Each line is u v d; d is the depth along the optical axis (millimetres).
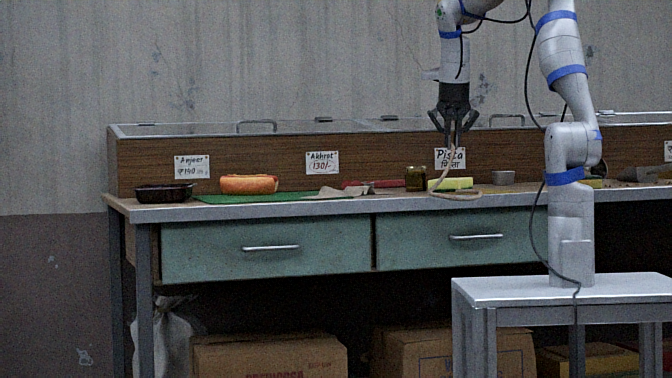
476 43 3567
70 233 3254
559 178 2309
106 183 3275
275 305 3428
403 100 3510
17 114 3199
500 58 3592
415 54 3514
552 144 2319
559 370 3326
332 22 3437
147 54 3290
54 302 3250
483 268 3608
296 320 3448
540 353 3451
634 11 3714
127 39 3273
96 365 3290
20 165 3208
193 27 3323
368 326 3511
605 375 3184
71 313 3264
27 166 3213
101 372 3295
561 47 2383
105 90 3262
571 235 2316
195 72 3331
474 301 2205
